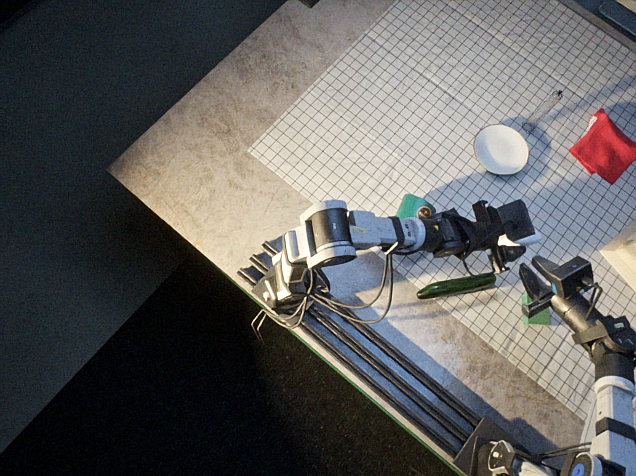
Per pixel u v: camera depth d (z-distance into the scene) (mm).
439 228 885
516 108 1375
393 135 1332
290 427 1900
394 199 1279
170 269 2052
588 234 1277
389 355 1168
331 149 1311
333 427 1907
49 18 2374
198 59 2344
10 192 2114
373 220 807
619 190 1318
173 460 1846
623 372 788
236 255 1219
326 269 1220
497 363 1174
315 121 1333
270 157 1297
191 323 1994
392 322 1190
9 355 1924
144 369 1935
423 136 1335
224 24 2408
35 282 2010
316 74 1376
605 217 1294
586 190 1313
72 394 1895
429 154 1321
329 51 1400
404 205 1202
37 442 1840
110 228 2090
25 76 2278
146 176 1267
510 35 1445
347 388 1951
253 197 1264
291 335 1999
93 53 2329
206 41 2375
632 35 1543
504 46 1433
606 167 1328
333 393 1943
